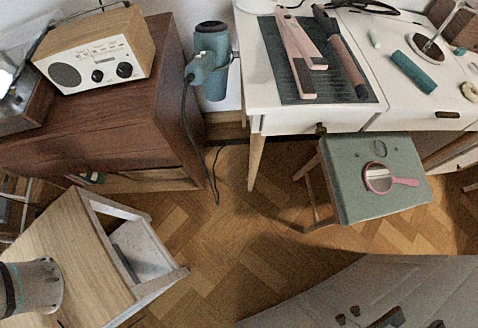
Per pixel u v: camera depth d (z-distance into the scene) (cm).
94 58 34.2
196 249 97.4
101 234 48.0
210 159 114.0
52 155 46.7
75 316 37.6
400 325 32.9
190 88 81.3
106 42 31.5
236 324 81.0
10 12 41.2
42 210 106.1
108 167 62.0
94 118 40.2
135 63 37.6
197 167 87.8
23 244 43.9
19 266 32.3
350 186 59.1
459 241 88.4
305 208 102.5
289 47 38.8
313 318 59.3
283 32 40.8
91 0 47.7
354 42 42.2
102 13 33.4
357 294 58.8
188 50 73.9
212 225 101.4
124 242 84.9
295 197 104.8
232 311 86.2
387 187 57.2
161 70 45.8
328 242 95.7
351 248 93.8
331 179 62.9
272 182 108.1
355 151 63.1
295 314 67.7
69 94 42.4
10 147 42.2
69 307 38.3
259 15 46.3
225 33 41.0
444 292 32.8
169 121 51.7
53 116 41.6
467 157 70.9
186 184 99.2
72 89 40.8
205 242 98.5
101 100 42.0
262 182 108.3
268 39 41.9
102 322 37.4
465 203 96.3
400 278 51.7
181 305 87.7
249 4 46.1
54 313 37.5
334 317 52.4
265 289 89.4
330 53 40.1
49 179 77.7
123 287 40.6
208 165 112.8
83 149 48.9
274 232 99.0
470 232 89.3
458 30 39.5
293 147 114.8
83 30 31.5
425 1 47.8
